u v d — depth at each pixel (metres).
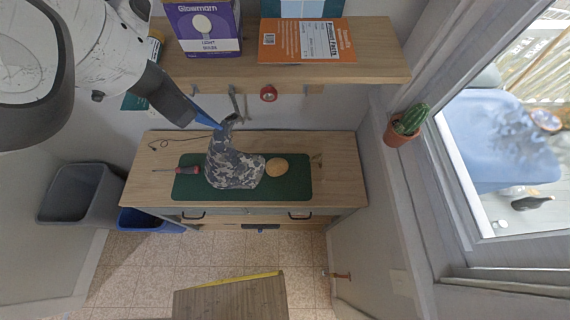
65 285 1.324
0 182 1.015
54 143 1.133
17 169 1.081
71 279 1.362
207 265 1.532
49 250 1.231
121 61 0.209
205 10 0.383
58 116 0.146
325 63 0.464
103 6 0.192
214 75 0.449
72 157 1.283
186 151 0.934
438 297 0.466
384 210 0.737
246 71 0.454
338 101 0.831
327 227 1.385
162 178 0.877
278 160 0.834
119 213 1.307
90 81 0.206
